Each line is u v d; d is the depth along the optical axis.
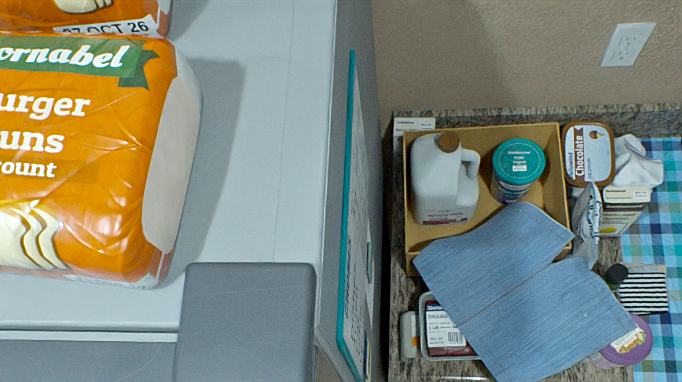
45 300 0.495
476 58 1.181
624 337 1.148
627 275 1.188
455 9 1.060
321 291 0.475
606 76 1.216
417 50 1.166
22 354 0.489
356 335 0.738
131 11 0.502
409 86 1.274
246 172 0.507
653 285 1.259
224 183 0.506
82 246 0.414
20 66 0.443
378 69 1.225
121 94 0.426
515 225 1.218
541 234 1.188
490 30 1.106
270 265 0.451
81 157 0.418
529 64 1.191
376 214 1.256
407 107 1.346
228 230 0.493
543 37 1.117
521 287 1.190
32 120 0.428
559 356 1.145
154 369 0.472
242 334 0.437
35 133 0.426
